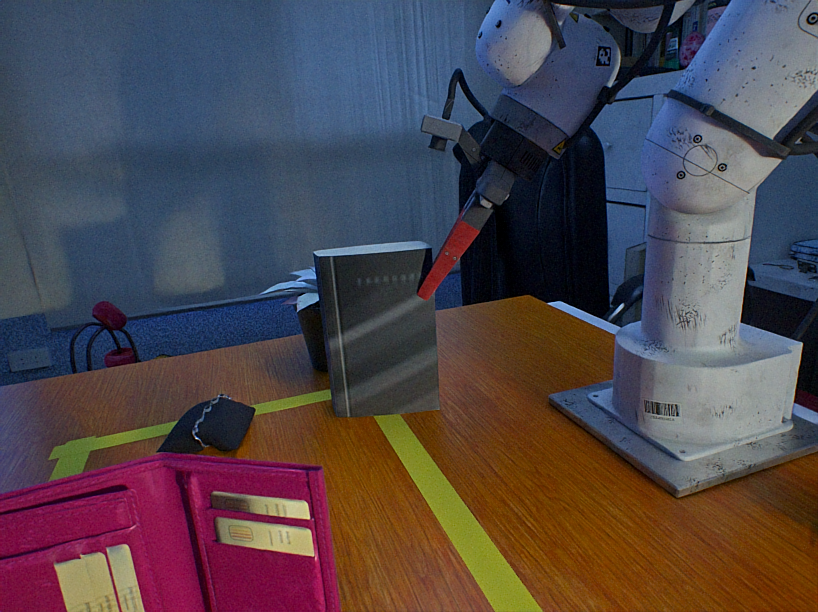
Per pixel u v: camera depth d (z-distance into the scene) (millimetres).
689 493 431
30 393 695
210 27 2033
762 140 325
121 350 2035
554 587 354
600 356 696
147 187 2112
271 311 2428
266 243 2310
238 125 2153
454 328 827
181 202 2163
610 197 2051
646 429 494
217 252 2255
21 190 1985
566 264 1225
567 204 1173
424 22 2270
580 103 467
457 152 1527
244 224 2260
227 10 2037
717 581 351
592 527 404
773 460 456
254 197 2244
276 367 726
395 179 2412
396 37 2250
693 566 364
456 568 374
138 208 2123
